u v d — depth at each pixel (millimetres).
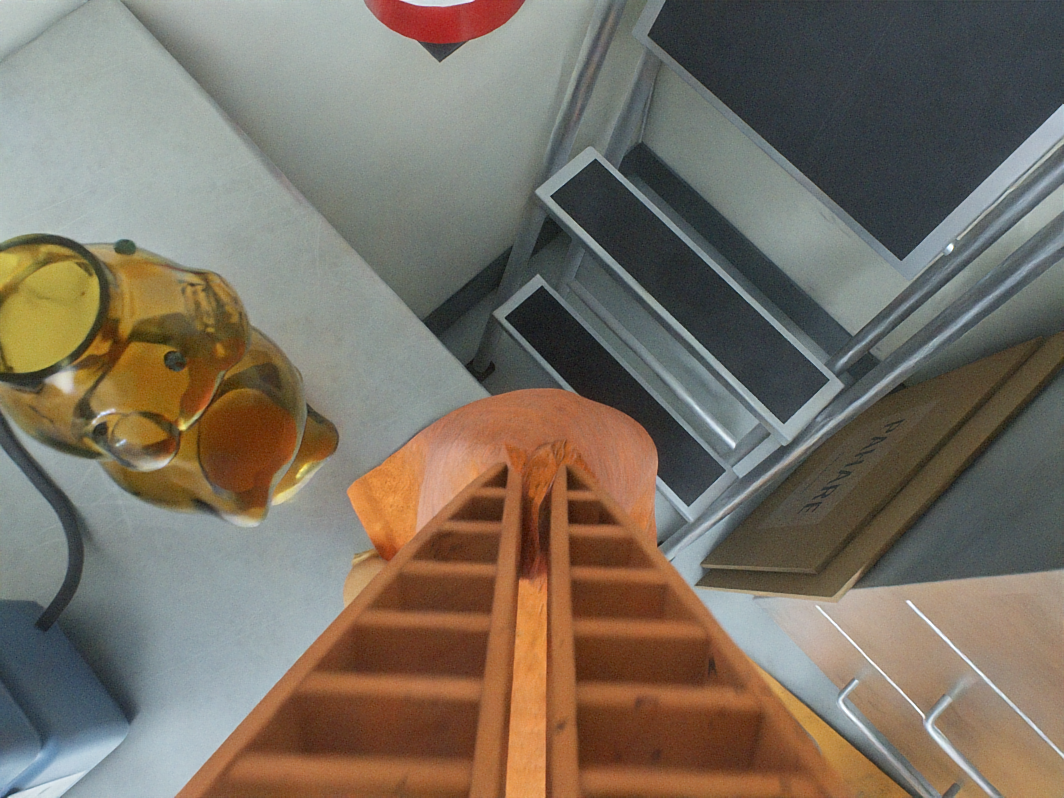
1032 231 855
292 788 72
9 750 286
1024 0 514
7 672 320
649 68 808
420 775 73
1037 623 516
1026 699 613
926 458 868
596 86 1091
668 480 1062
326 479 412
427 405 422
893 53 576
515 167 1101
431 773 73
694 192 1333
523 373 1347
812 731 1191
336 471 413
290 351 430
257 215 450
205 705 384
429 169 942
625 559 118
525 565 135
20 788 310
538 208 974
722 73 664
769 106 651
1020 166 558
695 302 874
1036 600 497
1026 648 553
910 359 712
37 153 460
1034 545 506
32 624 361
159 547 403
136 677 387
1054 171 581
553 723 80
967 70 552
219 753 74
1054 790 701
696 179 1308
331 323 434
